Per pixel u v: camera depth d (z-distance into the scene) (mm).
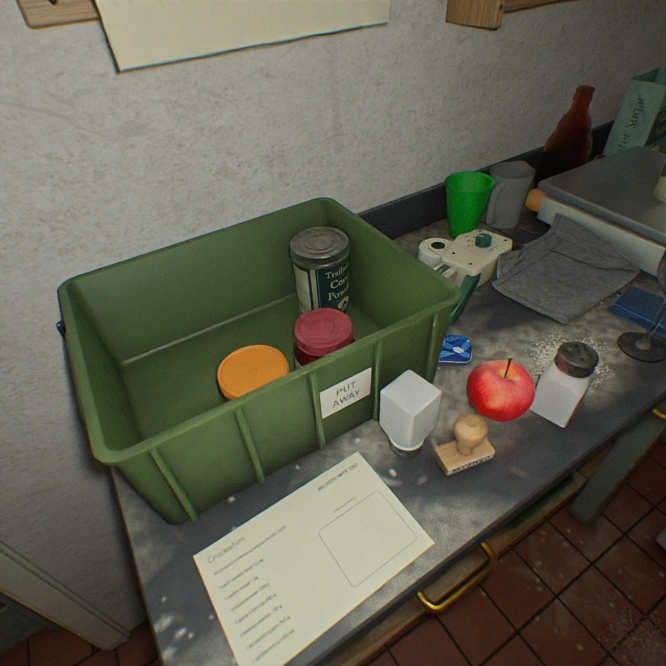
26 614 1066
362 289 646
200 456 397
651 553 1229
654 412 652
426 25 639
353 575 406
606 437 498
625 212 690
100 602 1022
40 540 809
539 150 917
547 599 1162
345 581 403
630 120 907
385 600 391
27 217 508
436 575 421
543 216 817
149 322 609
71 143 491
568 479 1218
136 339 613
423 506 451
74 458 743
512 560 1237
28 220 511
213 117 555
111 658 1124
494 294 696
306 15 436
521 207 895
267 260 654
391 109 687
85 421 395
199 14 389
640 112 886
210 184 601
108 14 357
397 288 562
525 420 520
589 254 735
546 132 920
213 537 441
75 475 766
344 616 383
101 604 1029
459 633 1119
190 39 396
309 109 616
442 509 448
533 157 916
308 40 563
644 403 527
